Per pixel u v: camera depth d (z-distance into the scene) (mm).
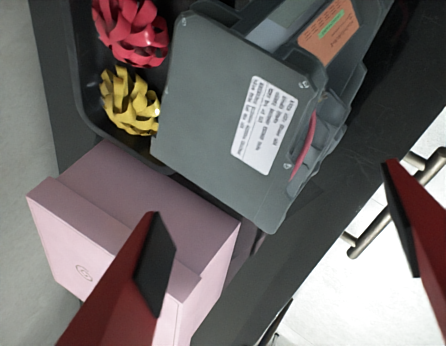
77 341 123
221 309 588
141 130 397
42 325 902
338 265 1959
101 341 120
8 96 471
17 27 432
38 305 831
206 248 415
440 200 1461
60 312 945
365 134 294
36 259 723
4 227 598
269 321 533
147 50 347
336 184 335
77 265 469
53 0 384
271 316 523
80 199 426
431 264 108
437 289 106
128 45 333
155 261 156
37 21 415
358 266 1889
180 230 423
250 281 499
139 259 148
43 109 529
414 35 239
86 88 403
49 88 478
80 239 416
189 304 402
